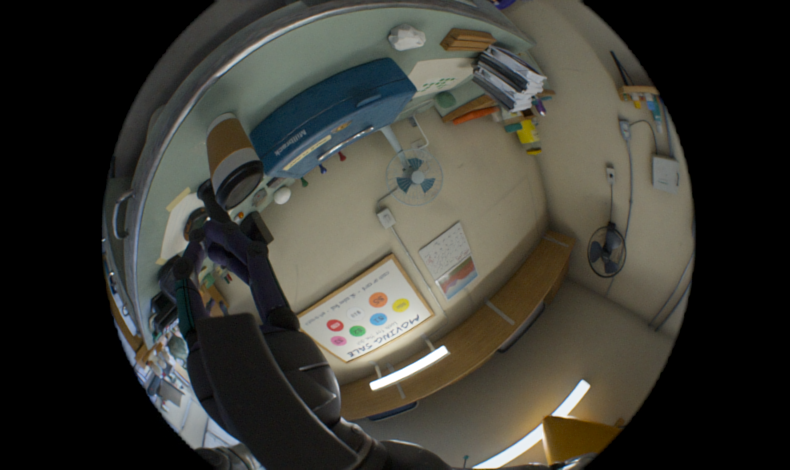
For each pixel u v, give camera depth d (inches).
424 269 38.45
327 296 33.04
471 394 38.23
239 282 26.54
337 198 30.12
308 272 31.46
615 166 12.39
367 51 5.12
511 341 38.65
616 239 16.78
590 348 18.58
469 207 38.19
